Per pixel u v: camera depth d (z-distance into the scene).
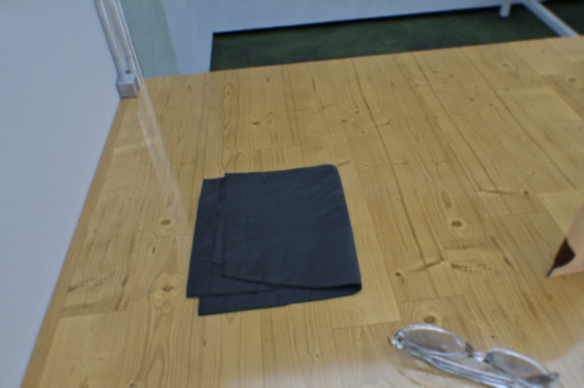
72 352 0.429
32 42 0.493
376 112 0.689
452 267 0.475
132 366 0.415
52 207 0.498
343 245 0.484
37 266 0.456
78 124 0.587
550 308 0.434
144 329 0.442
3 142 0.421
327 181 0.562
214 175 0.603
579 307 0.433
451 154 0.608
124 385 0.403
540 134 0.628
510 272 0.466
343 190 0.559
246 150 0.639
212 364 0.412
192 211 0.556
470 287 0.456
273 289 0.463
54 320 0.455
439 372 0.396
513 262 0.475
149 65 1.713
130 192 0.588
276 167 0.608
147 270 0.494
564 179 0.561
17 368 0.406
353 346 0.417
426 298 0.450
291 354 0.415
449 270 0.472
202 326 0.441
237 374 0.404
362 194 0.562
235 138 0.661
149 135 0.678
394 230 0.516
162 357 0.420
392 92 0.727
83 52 0.627
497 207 0.533
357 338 0.423
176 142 0.661
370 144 0.633
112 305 0.464
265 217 0.530
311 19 3.033
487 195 0.548
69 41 0.586
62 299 0.473
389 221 0.527
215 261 0.490
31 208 0.456
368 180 0.579
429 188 0.563
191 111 0.719
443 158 0.603
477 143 0.622
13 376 0.399
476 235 0.504
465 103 0.693
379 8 3.029
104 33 0.718
